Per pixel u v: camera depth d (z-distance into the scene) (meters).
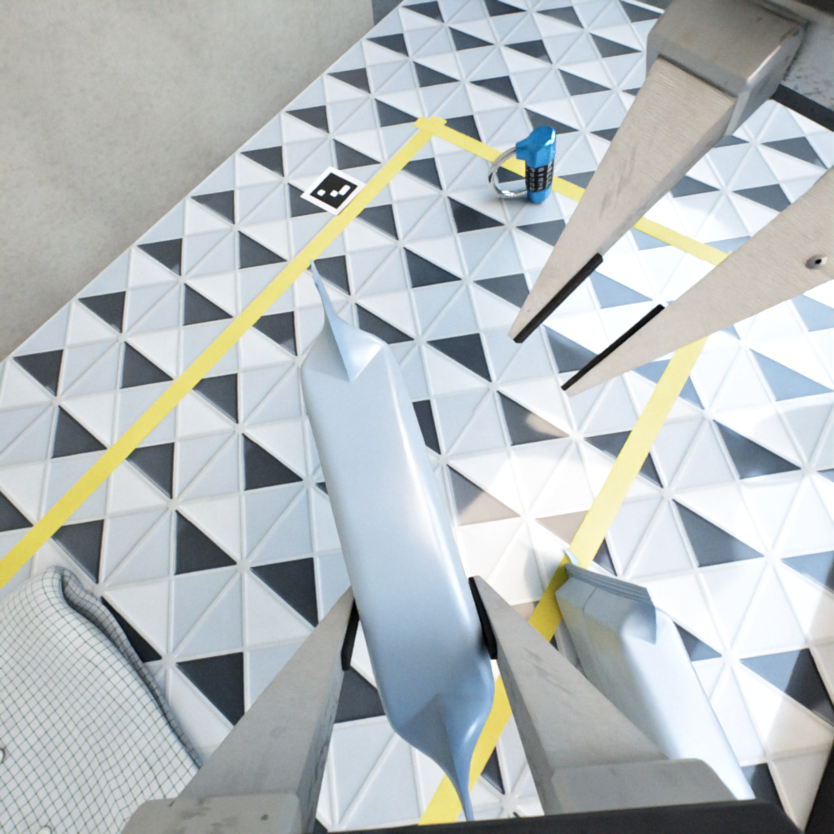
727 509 0.287
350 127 0.435
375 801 0.241
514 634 0.088
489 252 0.371
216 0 0.401
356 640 0.270
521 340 0.106
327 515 0.299
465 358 0.336
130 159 0.414
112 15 0.341
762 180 0.384
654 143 0.076
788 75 0.071
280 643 0.272
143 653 0.274
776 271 0.069
